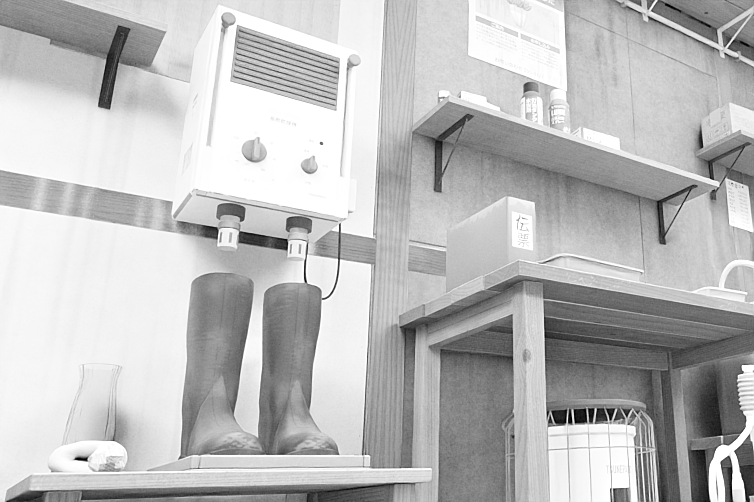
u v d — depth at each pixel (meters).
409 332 1.852
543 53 2.411
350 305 1.776
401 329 1.837
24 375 1.354
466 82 2.185
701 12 2.971
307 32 1.901
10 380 1.340
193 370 1.360
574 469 1.603
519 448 1.403
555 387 2.082
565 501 1.587
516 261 1.464
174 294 1.545
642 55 2.737
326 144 1.623
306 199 1.560
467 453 1.859
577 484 1.593
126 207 1.532
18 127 1.454
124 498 1.368
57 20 1.472
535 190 2.236
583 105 2.468
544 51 2.417
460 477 1.830
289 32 1.642
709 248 2.671
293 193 1.546
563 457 1.616
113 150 1.548
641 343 2.143
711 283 2.624
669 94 2.773
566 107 2.209
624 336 2.042
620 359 2.158
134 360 1.468
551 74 2.408
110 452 1.077
